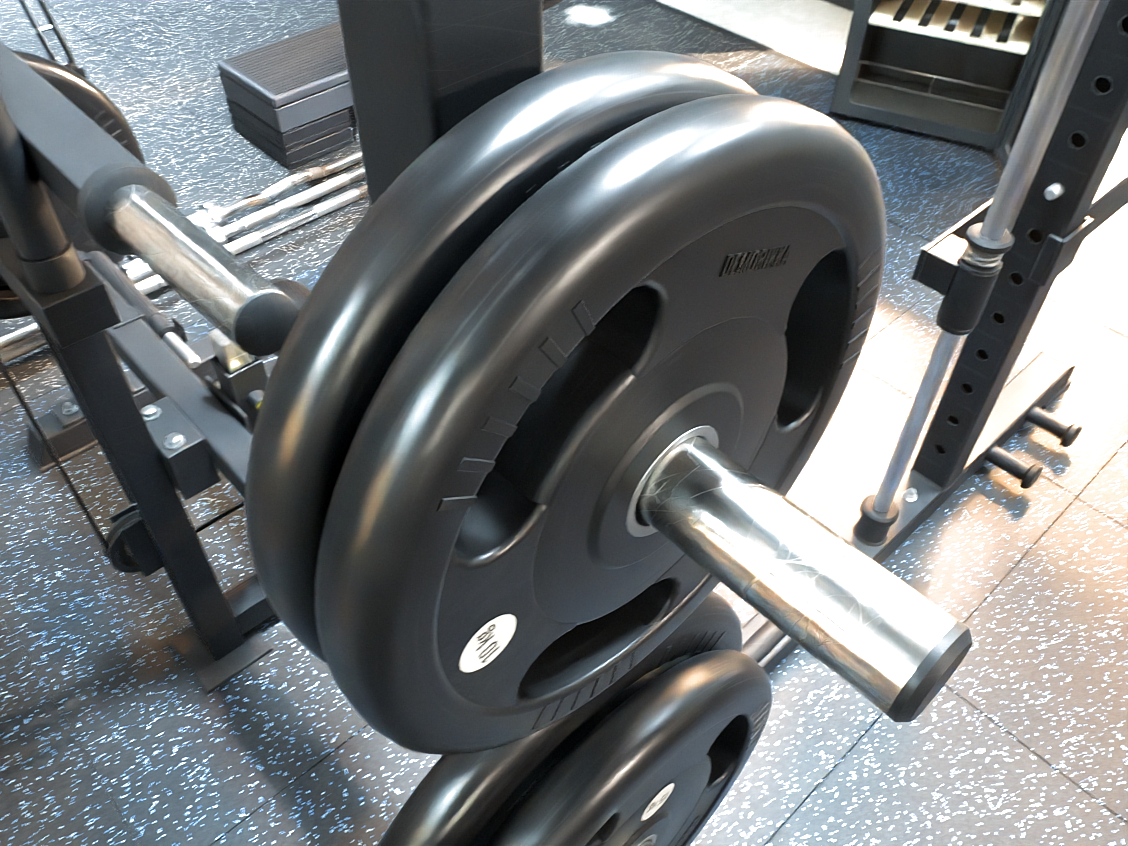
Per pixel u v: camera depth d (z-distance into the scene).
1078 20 0.907
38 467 1.678
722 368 0.421
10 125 0.768
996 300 1.326
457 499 0.322
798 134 0.357
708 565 0.412
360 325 0.328
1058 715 1.375
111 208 0.717
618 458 0.398
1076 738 1.350
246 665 1.411
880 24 2.406
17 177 0.788
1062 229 1.204
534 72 0.409
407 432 0.305
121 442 1.075
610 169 0.315
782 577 0.385
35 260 0.842
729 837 1.249
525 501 0.379
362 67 0.404
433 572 0.338
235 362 1.136
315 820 1.259
